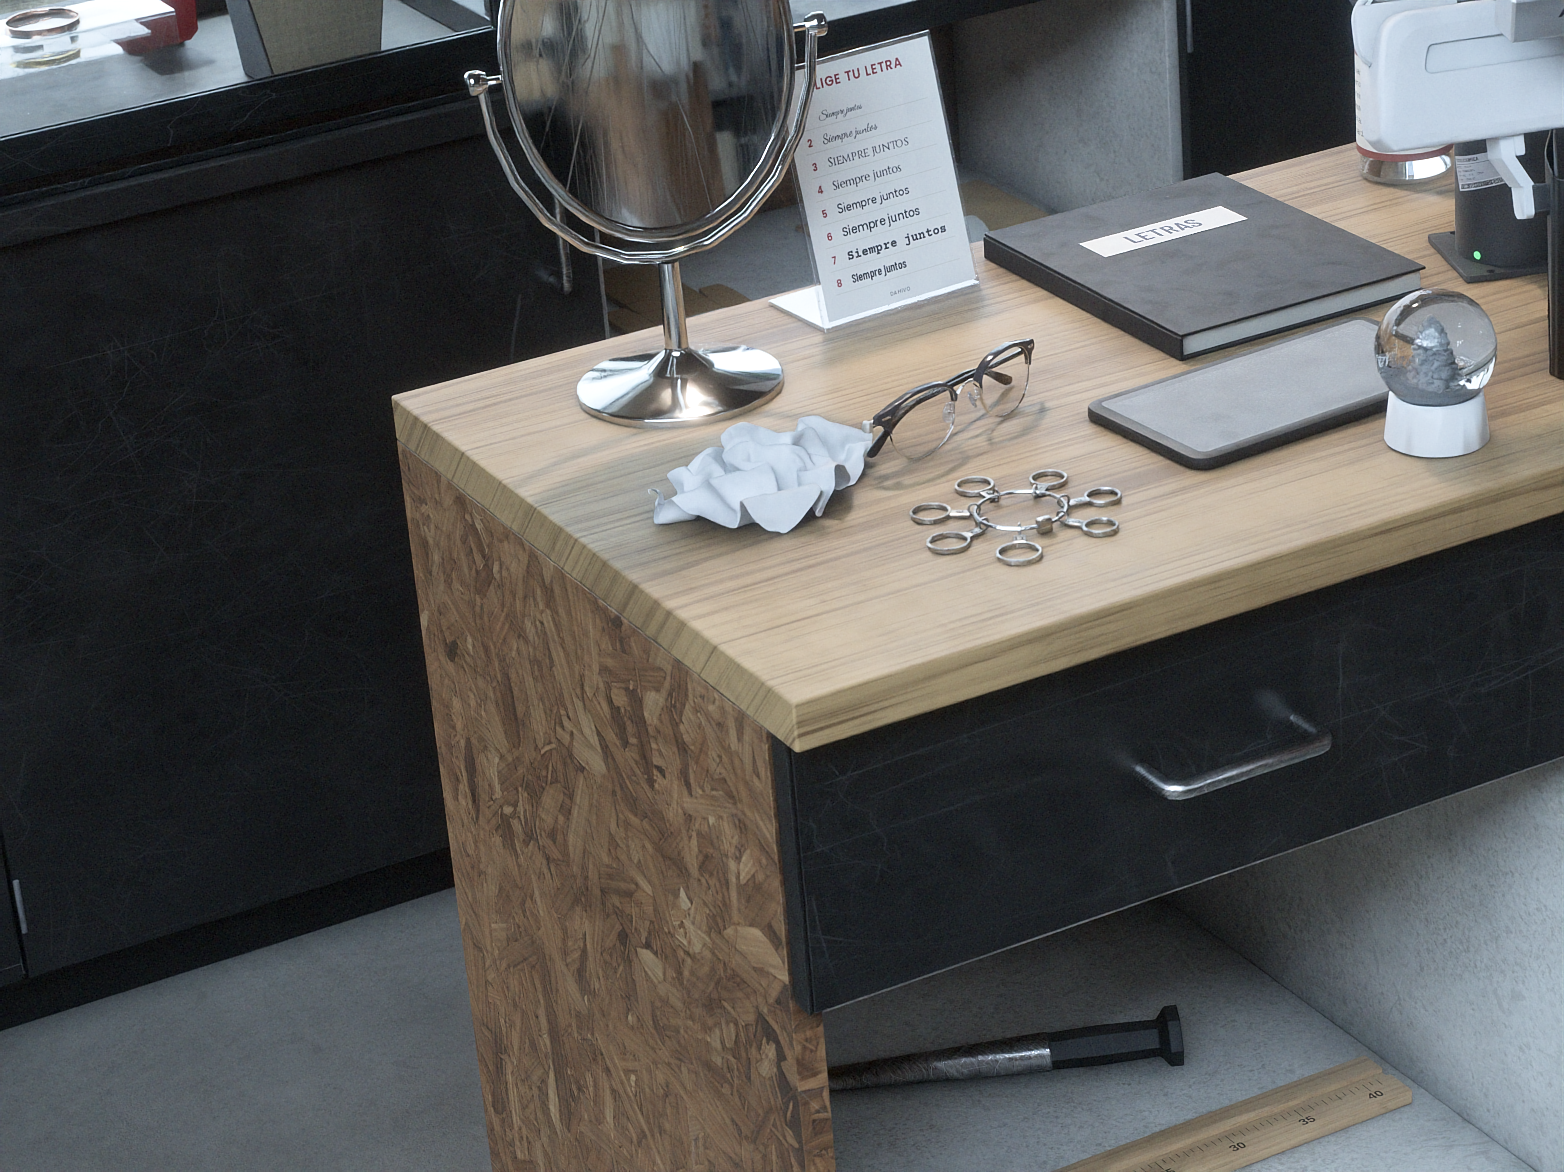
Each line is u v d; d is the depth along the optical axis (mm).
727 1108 2154
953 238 2408
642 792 2142
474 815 2404
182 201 3239
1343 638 2103
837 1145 2464
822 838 1987
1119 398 2224
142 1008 3520
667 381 2287
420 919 3624
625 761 2153
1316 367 2241
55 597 3323
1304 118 3759
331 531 3423
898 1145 2458
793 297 2431
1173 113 3709
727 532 2120
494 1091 2513
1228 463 2147
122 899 3449
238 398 3340
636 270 3862
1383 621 2112
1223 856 2115
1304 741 2074
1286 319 2315
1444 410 2123
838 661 1967
